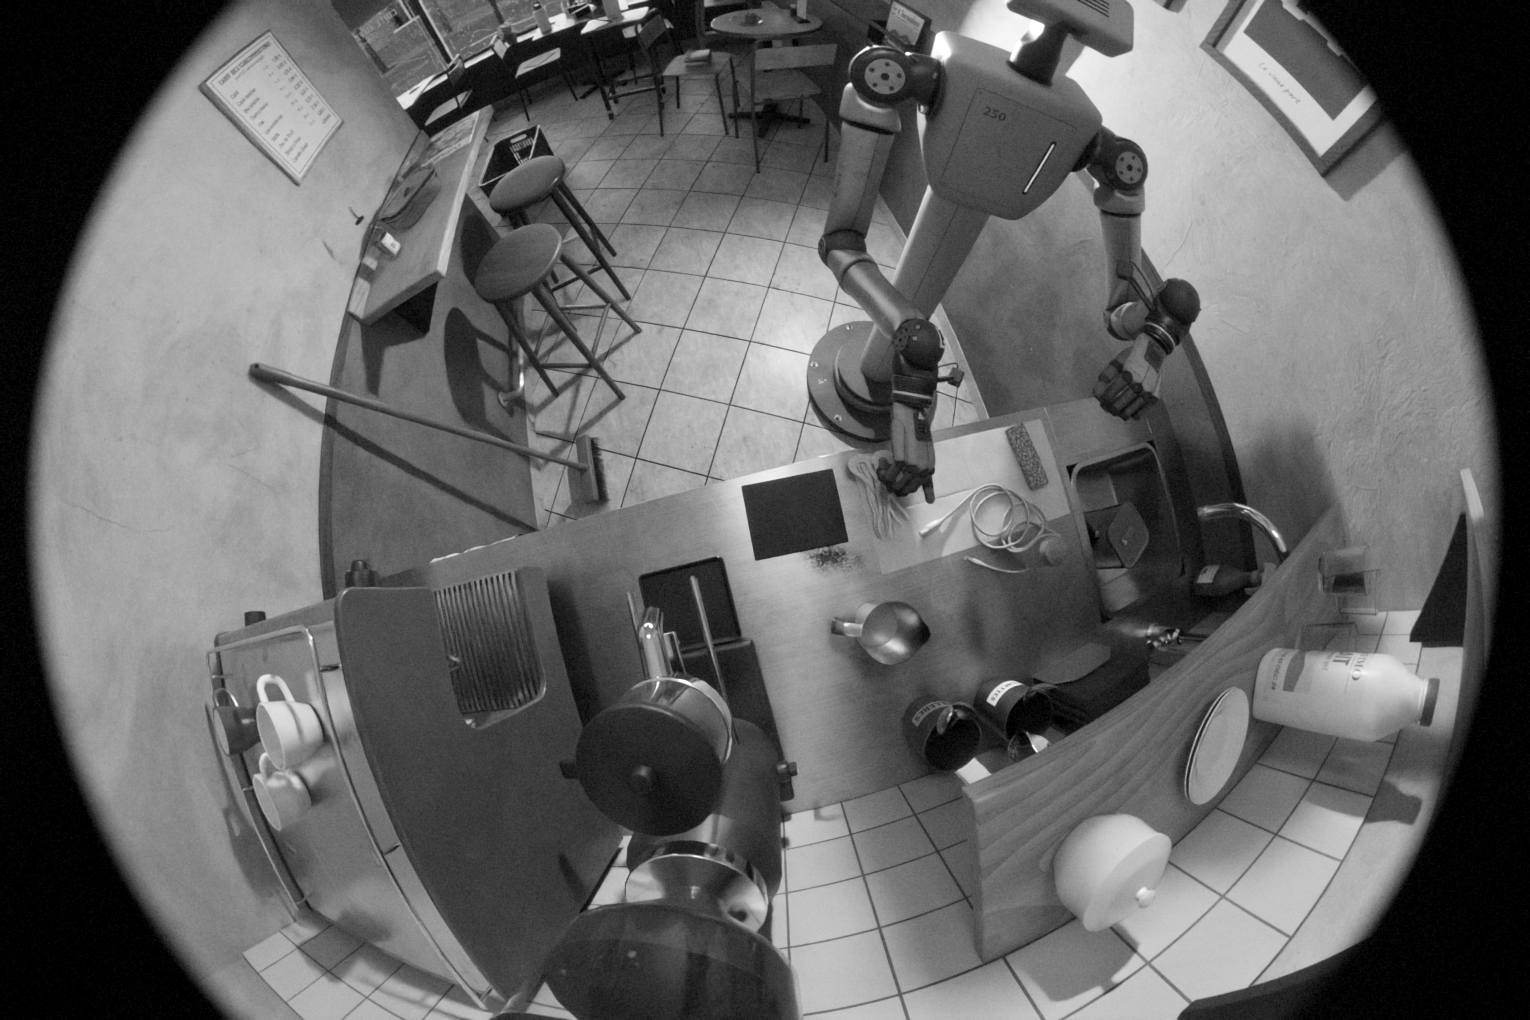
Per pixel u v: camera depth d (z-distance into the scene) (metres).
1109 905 0.131
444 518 0.950
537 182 1.018
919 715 0.549
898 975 0.213
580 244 1.783
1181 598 0.611
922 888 0.331
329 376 0.559
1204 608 0.604
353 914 0.165
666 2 1.534
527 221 1.270
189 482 0.208
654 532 0.655
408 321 0.840
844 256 0.641
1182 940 0.089
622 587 0.643
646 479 1.592
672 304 1.705
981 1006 0.143
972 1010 0.143
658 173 1.853
